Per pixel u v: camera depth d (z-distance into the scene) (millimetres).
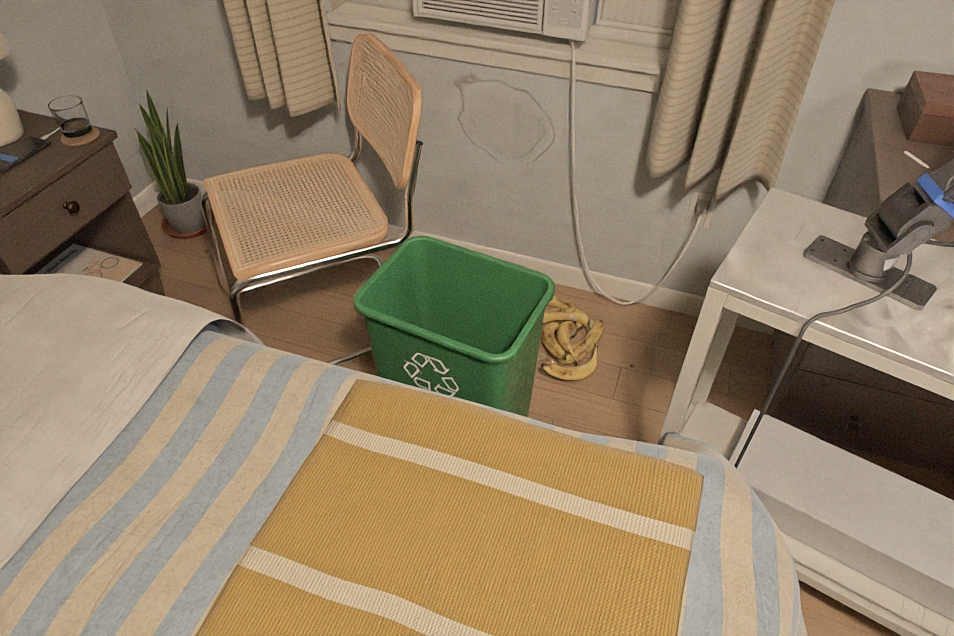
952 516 1403
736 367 2024
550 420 1879
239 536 958
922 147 1362
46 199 1683
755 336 2116
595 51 1722
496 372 1430
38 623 870
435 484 992
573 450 1024
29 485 980
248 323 2141
